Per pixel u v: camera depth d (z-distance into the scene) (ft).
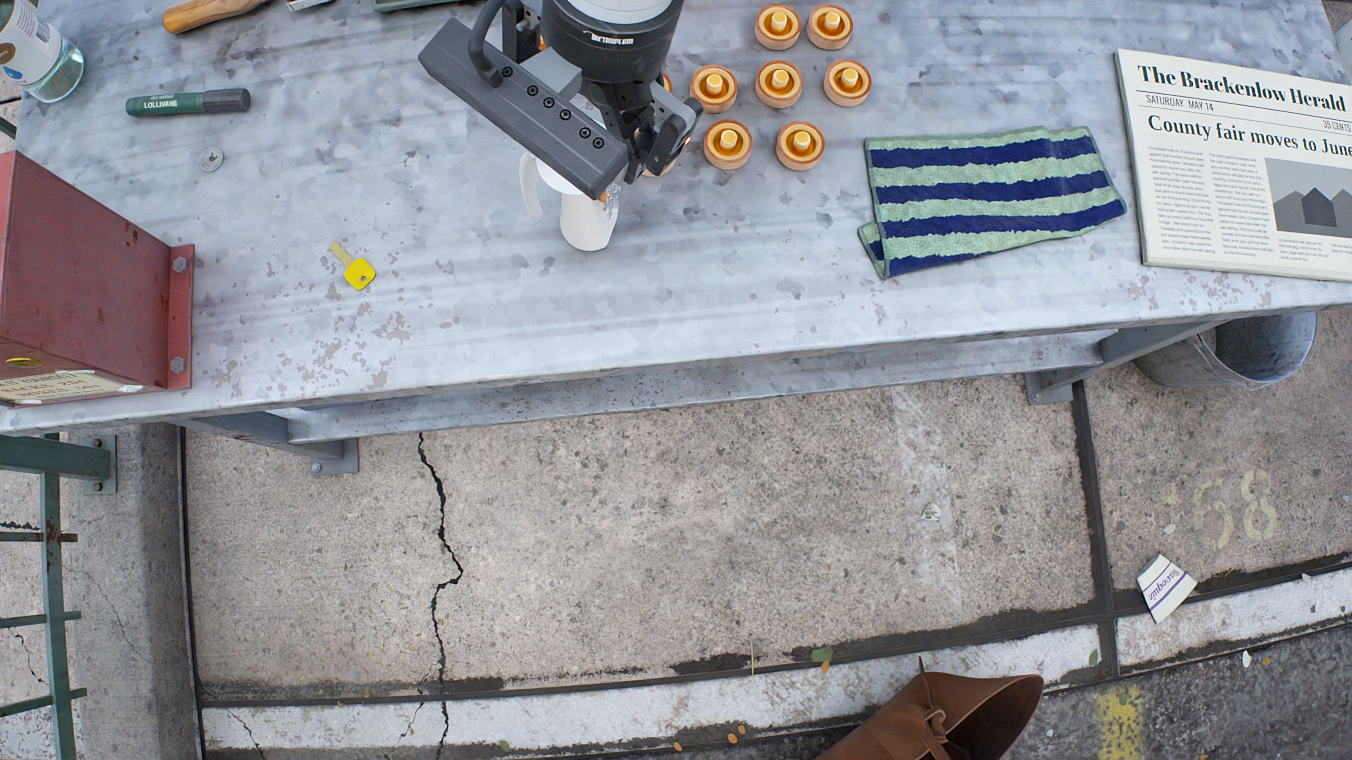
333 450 4.567
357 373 2.235
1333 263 2.284
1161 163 2.325
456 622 4.616
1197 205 2.305
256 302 2.265
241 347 2.244
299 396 2.225
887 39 2.406
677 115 1.571
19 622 3.450
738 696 4.564
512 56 1.717
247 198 2.315
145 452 4.392
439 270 2.281
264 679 4.546
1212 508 4.735
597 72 1.462
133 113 2.321
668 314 2.266
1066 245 2.309
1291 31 2.451
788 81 2.350
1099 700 4.553
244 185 2.321
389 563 4.663
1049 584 4.666
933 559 4.683
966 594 4.657
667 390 4.012
